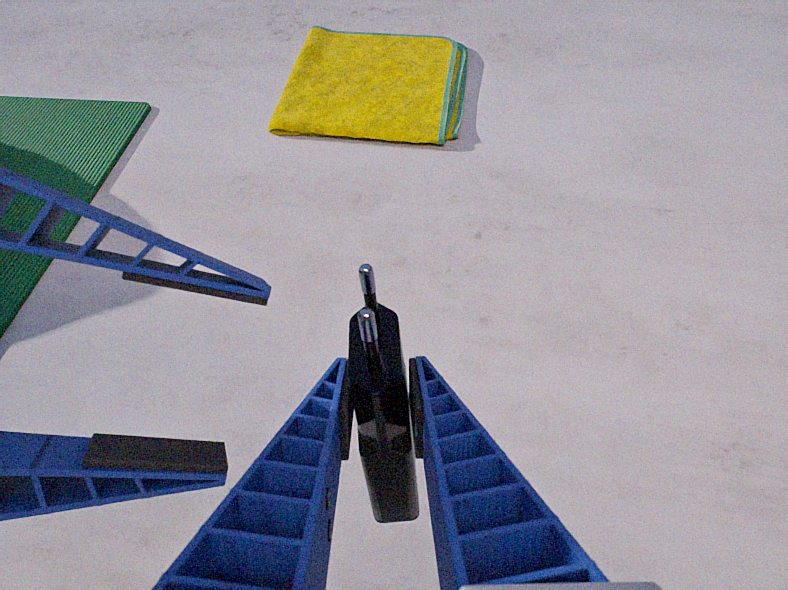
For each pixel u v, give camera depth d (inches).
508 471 3.81
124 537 9.68
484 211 14.30
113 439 5.05
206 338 12.20
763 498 9.62
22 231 14.37
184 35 20.77
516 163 15.42
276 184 15.32
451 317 12.26
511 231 13.81
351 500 9.88
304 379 11.45
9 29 21.53
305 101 17.12
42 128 17.18
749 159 15.06
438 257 13.38
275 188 15.22
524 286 12.71
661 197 14.32
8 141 16.82
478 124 16.62
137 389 11.48
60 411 11.25
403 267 13.23
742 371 11.13
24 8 22.59
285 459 4.33
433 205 14.52
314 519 3.27
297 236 14.04
